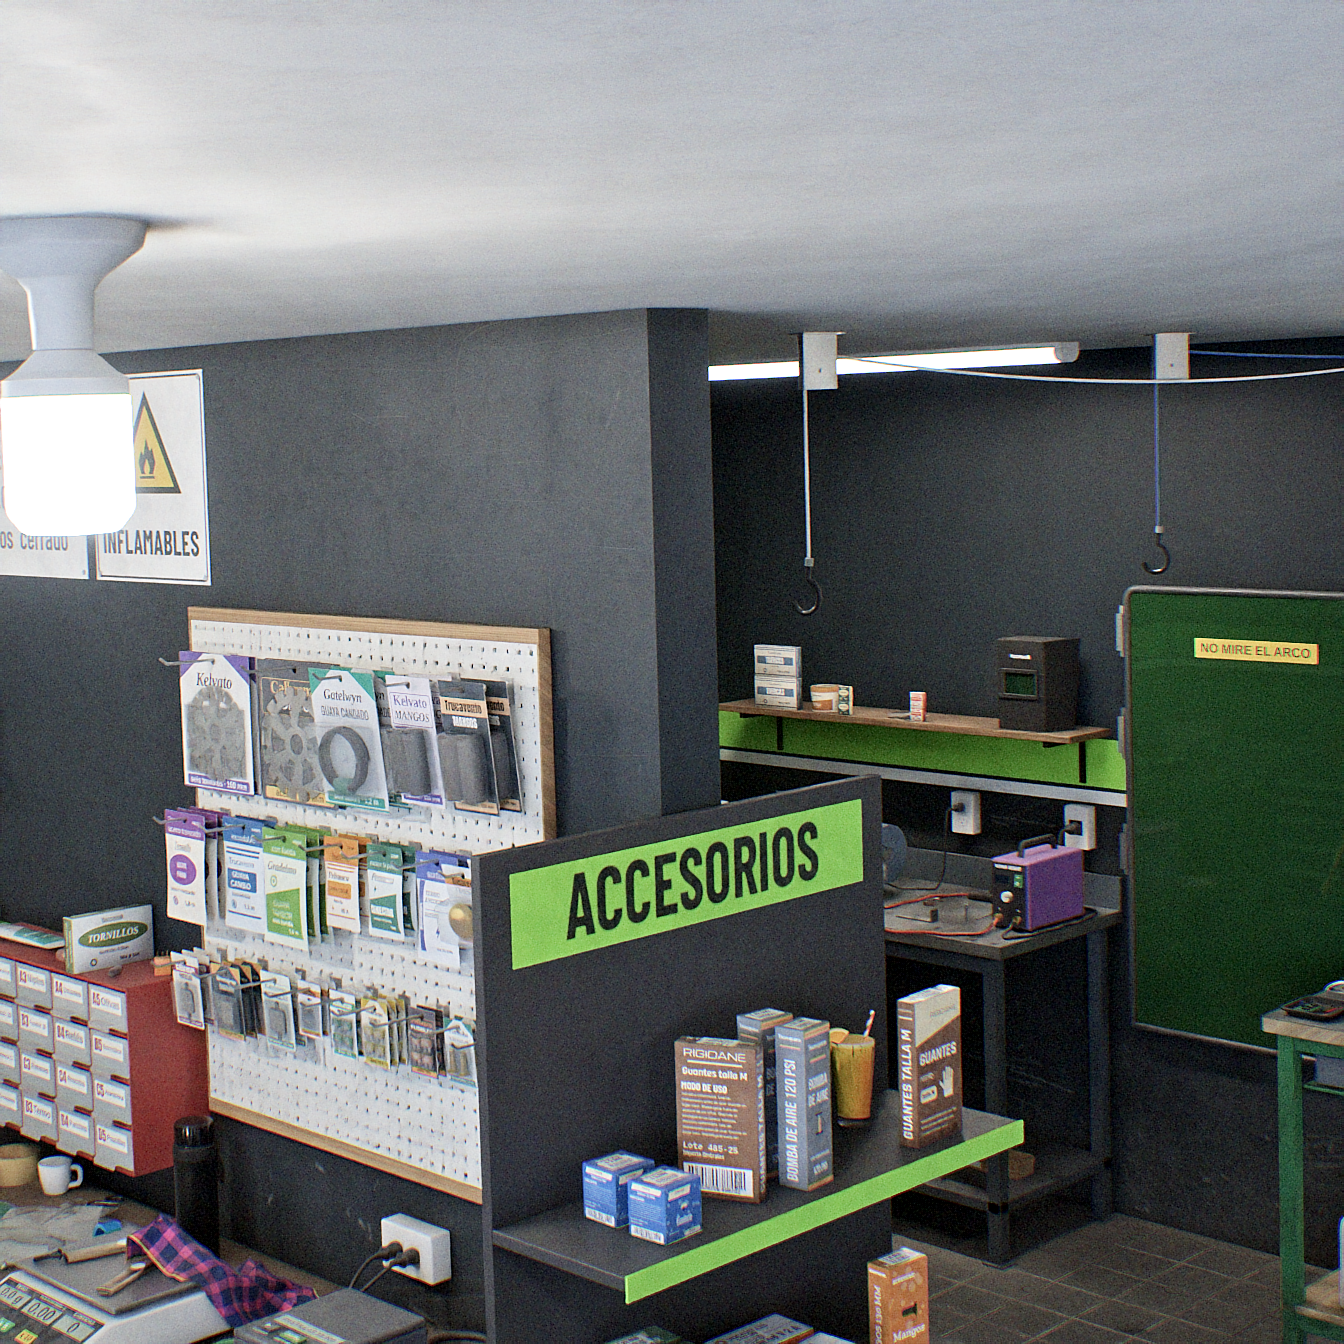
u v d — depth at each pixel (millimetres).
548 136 1162
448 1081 3366
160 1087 3803
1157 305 3479
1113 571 6173
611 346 3049
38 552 4174
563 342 3117
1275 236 2068
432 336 3320
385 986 3462
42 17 786
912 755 6718
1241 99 1110
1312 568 5744
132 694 3975
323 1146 3603
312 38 847
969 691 6552
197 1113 3854
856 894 3288
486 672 3244
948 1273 5895
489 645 3235
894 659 6746
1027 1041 6480
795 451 6976
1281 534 5801
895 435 6689
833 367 4170
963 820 6545
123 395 1557
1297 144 1317
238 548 3713
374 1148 3509
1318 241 2155
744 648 7184
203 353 3750
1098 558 6205
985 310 3447
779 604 7064
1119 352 6115
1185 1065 6106
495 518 3244
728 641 7232
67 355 1545
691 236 1838
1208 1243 6043
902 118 1138
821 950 3237
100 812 4078
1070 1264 5928
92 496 1536
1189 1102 6104
